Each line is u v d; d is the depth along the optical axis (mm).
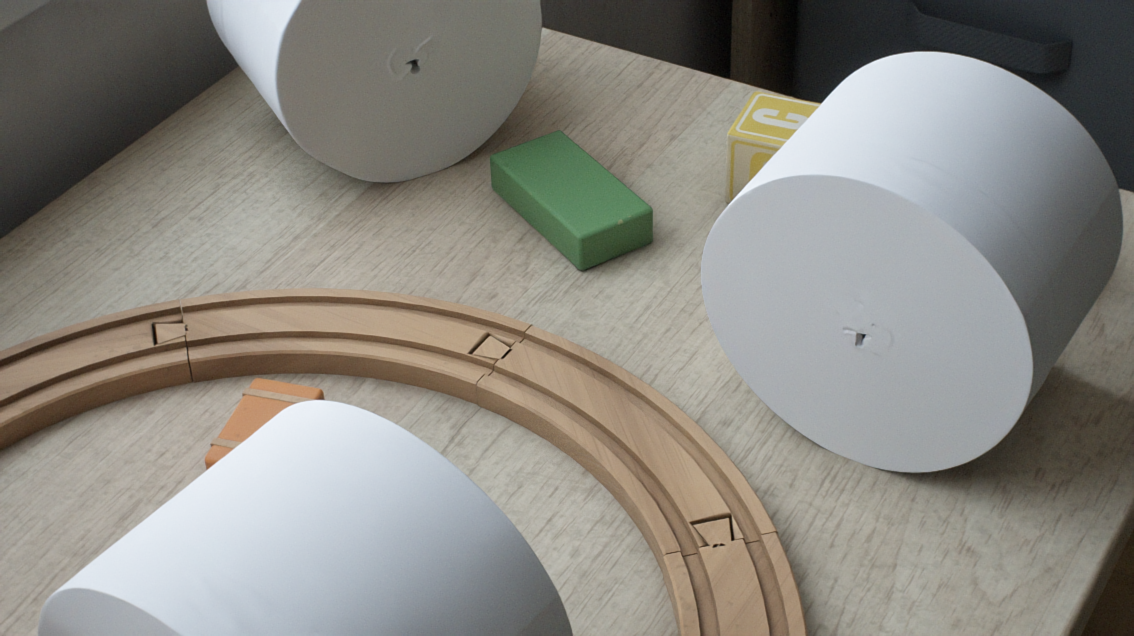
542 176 848
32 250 848
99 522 708
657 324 793
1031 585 670
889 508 702
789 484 714
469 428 744
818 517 700
